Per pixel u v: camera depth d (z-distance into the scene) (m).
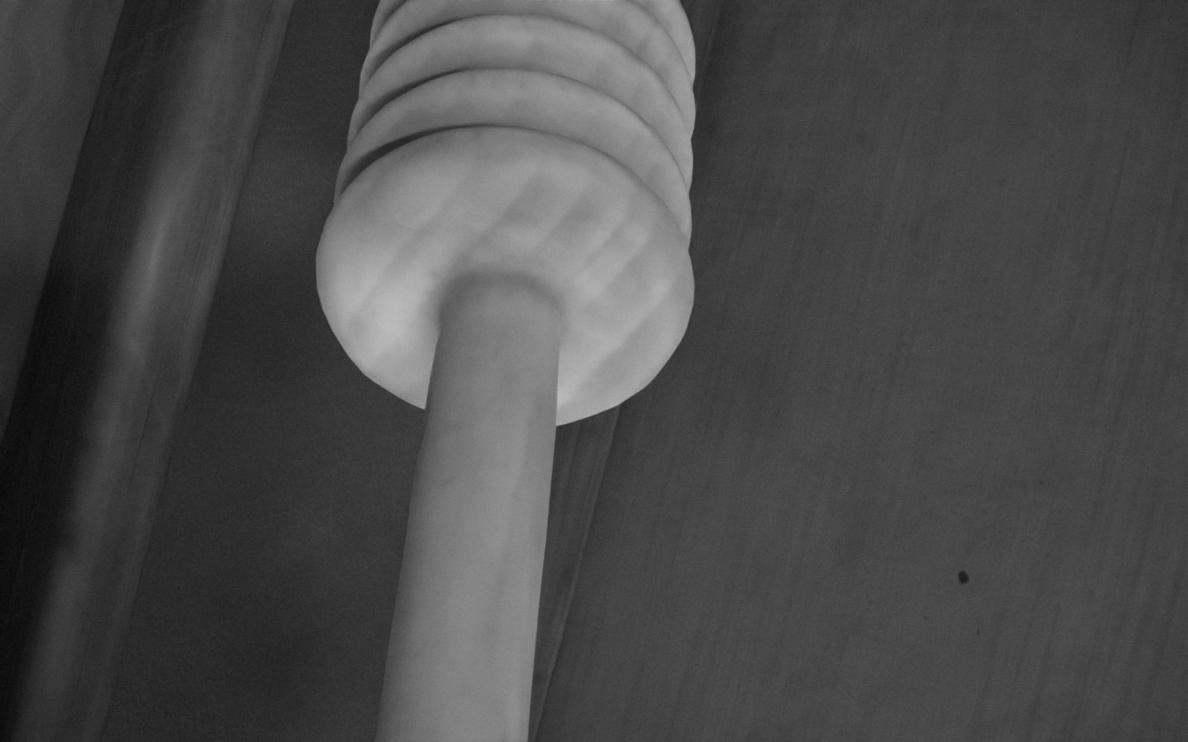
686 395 0.837
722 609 0.798
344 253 0.111
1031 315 0.729
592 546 0.854
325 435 0.658
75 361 0.273
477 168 0.107
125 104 0.279
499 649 0.091
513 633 0.092
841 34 0.823
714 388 0.828
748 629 0.786
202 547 0.631
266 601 0.649
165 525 0.621
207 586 0.633
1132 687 0.666
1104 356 0.704
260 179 0.630
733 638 0.791
